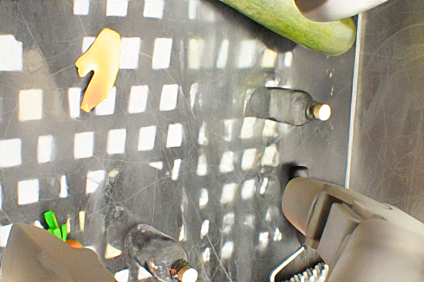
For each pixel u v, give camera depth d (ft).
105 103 1.579
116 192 1.657
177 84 1.714
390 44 2.058
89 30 1.508
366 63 2.166
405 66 2.011
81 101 1.534
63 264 0.402
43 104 1.471
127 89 1.613
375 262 0.350
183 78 1.723
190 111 1.763
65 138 1.527
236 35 1.815
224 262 1.980
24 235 0.456
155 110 1.684
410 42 1.982
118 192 1.662
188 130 1.773
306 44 1.828
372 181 2.203
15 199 1.475
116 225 1.680
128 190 1.681
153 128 1.692
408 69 2.001
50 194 1.532
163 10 1.634
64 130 1.521
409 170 2.044
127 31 1.577
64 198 1.560
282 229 2.131
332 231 0.568
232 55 1.821
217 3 1.745
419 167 2.005
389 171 2.124
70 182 1.561
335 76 2.144
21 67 1.418
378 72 2.120
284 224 2.132
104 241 1.665
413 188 2.037
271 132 1.996
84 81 1.528
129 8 1.567
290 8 1.695
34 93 1.451
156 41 1.640
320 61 2.078
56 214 1.555
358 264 0.350
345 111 2.221
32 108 1.456
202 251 1.908
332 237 0.562
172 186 1.777
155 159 1.718
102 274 0.405
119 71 1.586
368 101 2.178
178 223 1.821
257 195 2.015
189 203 1.833
